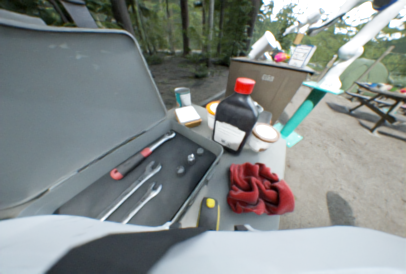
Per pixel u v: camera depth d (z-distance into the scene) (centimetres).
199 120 39.6
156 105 31.1
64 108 16.0
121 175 21.1
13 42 10.9
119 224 5.0
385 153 131.8
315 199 85.2
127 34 20.2
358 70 387.0
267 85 96.9
